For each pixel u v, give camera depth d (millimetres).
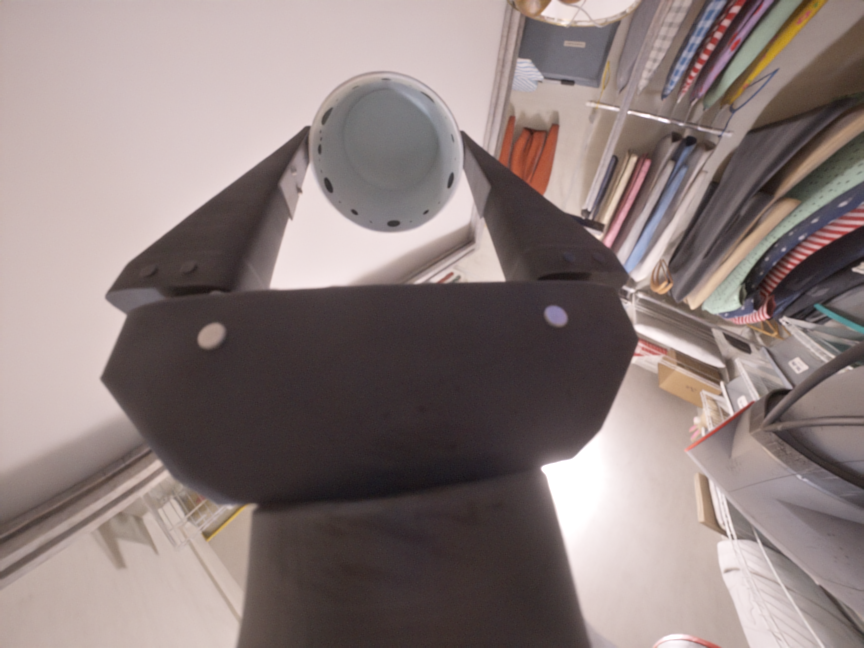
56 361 194
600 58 1112
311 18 245
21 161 153
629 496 1236
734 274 1090
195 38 186
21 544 205
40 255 169
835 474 185
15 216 157
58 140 158
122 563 566
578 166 1628
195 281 60
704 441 284
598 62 1126
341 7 263
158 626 524
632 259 1268
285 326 51
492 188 107
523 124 1677
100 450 241
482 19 469
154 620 527
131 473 250
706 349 1338
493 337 56
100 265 195
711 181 1206
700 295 1163
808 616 667
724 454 263
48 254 171
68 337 194
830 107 697
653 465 1378
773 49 759
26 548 207
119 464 254
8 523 214
